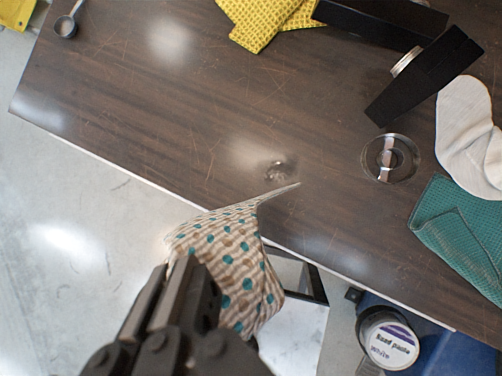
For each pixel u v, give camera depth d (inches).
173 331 2.91
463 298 15.98
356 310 48.60
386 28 14.82
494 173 14.87
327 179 17.31
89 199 58.64
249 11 17.79
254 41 17.54
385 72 16.82
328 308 24.53
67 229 59.44
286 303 25.13
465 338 25.76
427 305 16.29
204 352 2.50
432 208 16.26
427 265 16.32
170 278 3.95
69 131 20.31
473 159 15.73
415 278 16.41
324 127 17.37
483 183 15.77
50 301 59.96
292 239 17.61
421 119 16.46
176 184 18.89
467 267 15.33
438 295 16.20
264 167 17.94
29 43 61.67
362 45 17.05
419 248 16.40
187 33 18.90
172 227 55.52
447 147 15.89
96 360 2.91
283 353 25.12
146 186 56.53
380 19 14.33
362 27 15.36
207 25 18.68
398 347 27.45
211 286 4.17
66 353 59.19
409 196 16.53
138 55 19.48
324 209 17.31
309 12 17.09
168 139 19.02
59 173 59.92
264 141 17.96
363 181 16.96
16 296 61.42
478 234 15.85
